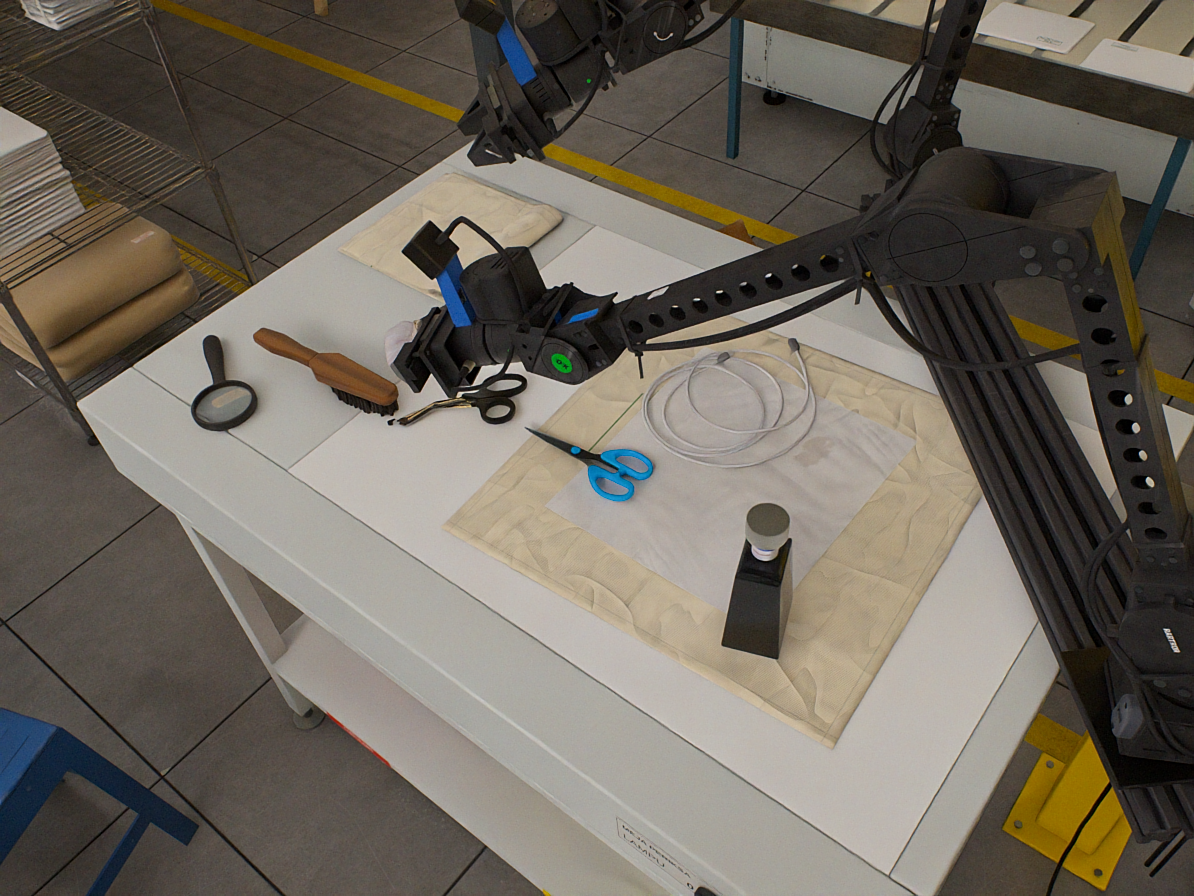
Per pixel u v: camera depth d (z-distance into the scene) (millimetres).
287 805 1912
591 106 3596
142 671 2133
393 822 1876
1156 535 790
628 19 1013
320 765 1962
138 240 2614
